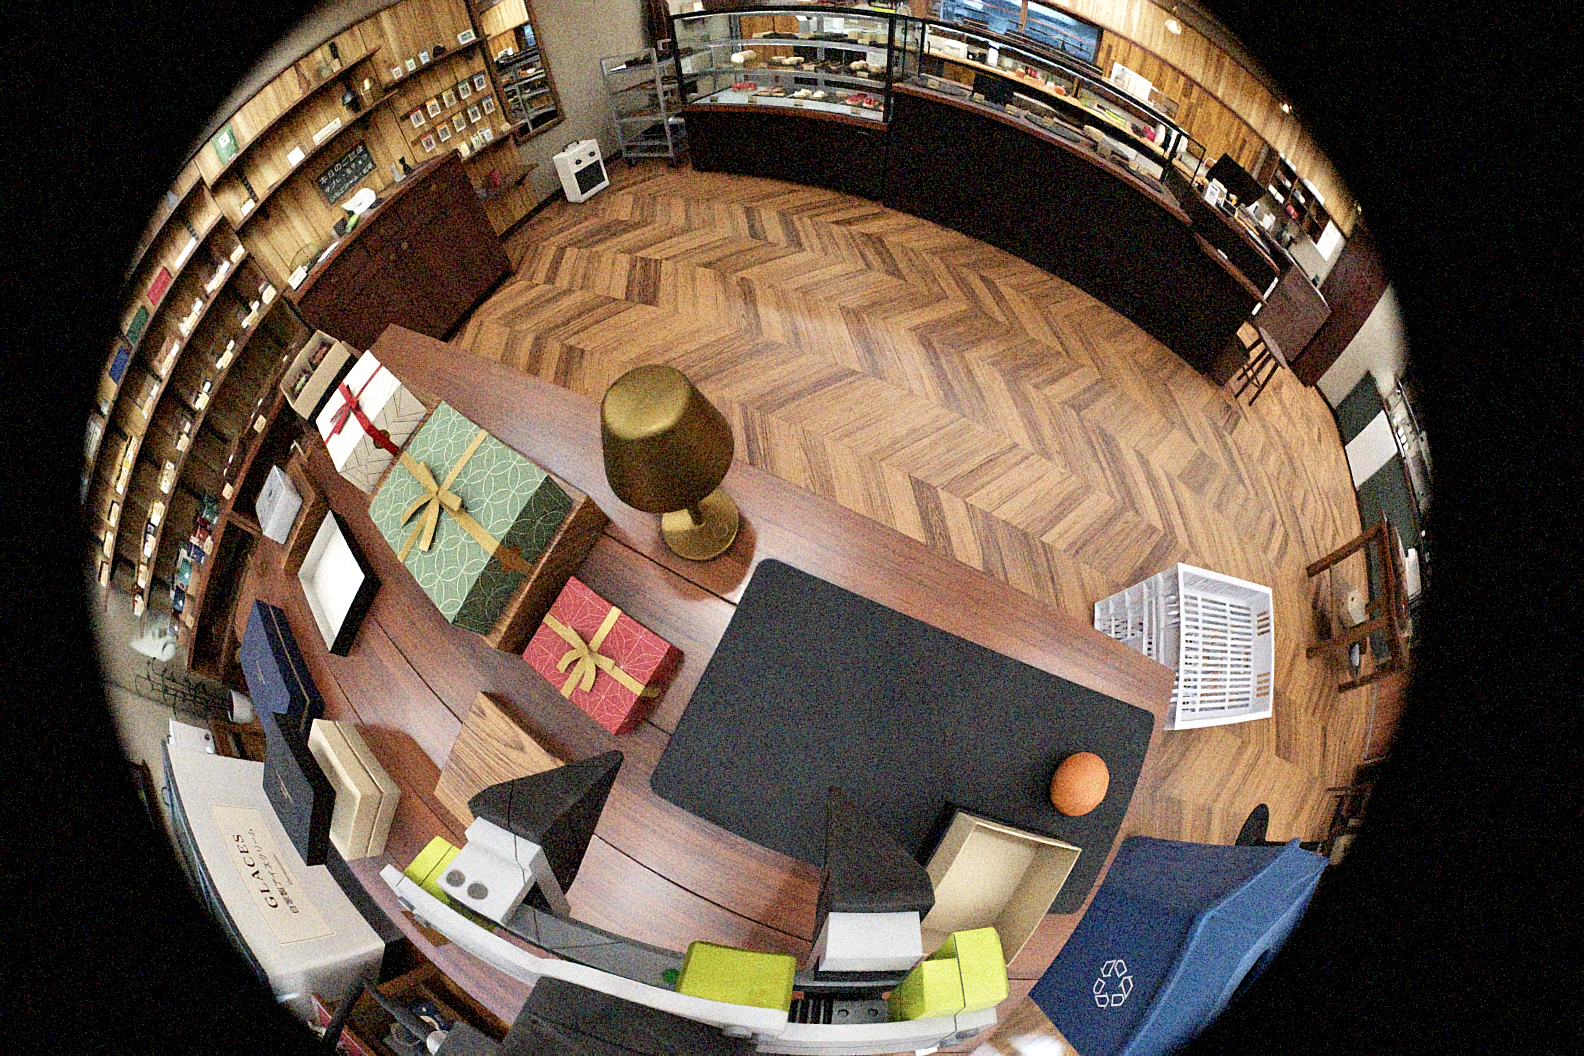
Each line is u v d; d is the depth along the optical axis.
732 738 0.354
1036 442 1.303
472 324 1.755
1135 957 0.259
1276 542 1.029
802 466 1.313
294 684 0.327
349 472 0.352
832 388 1.418
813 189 1.992
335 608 0.420
